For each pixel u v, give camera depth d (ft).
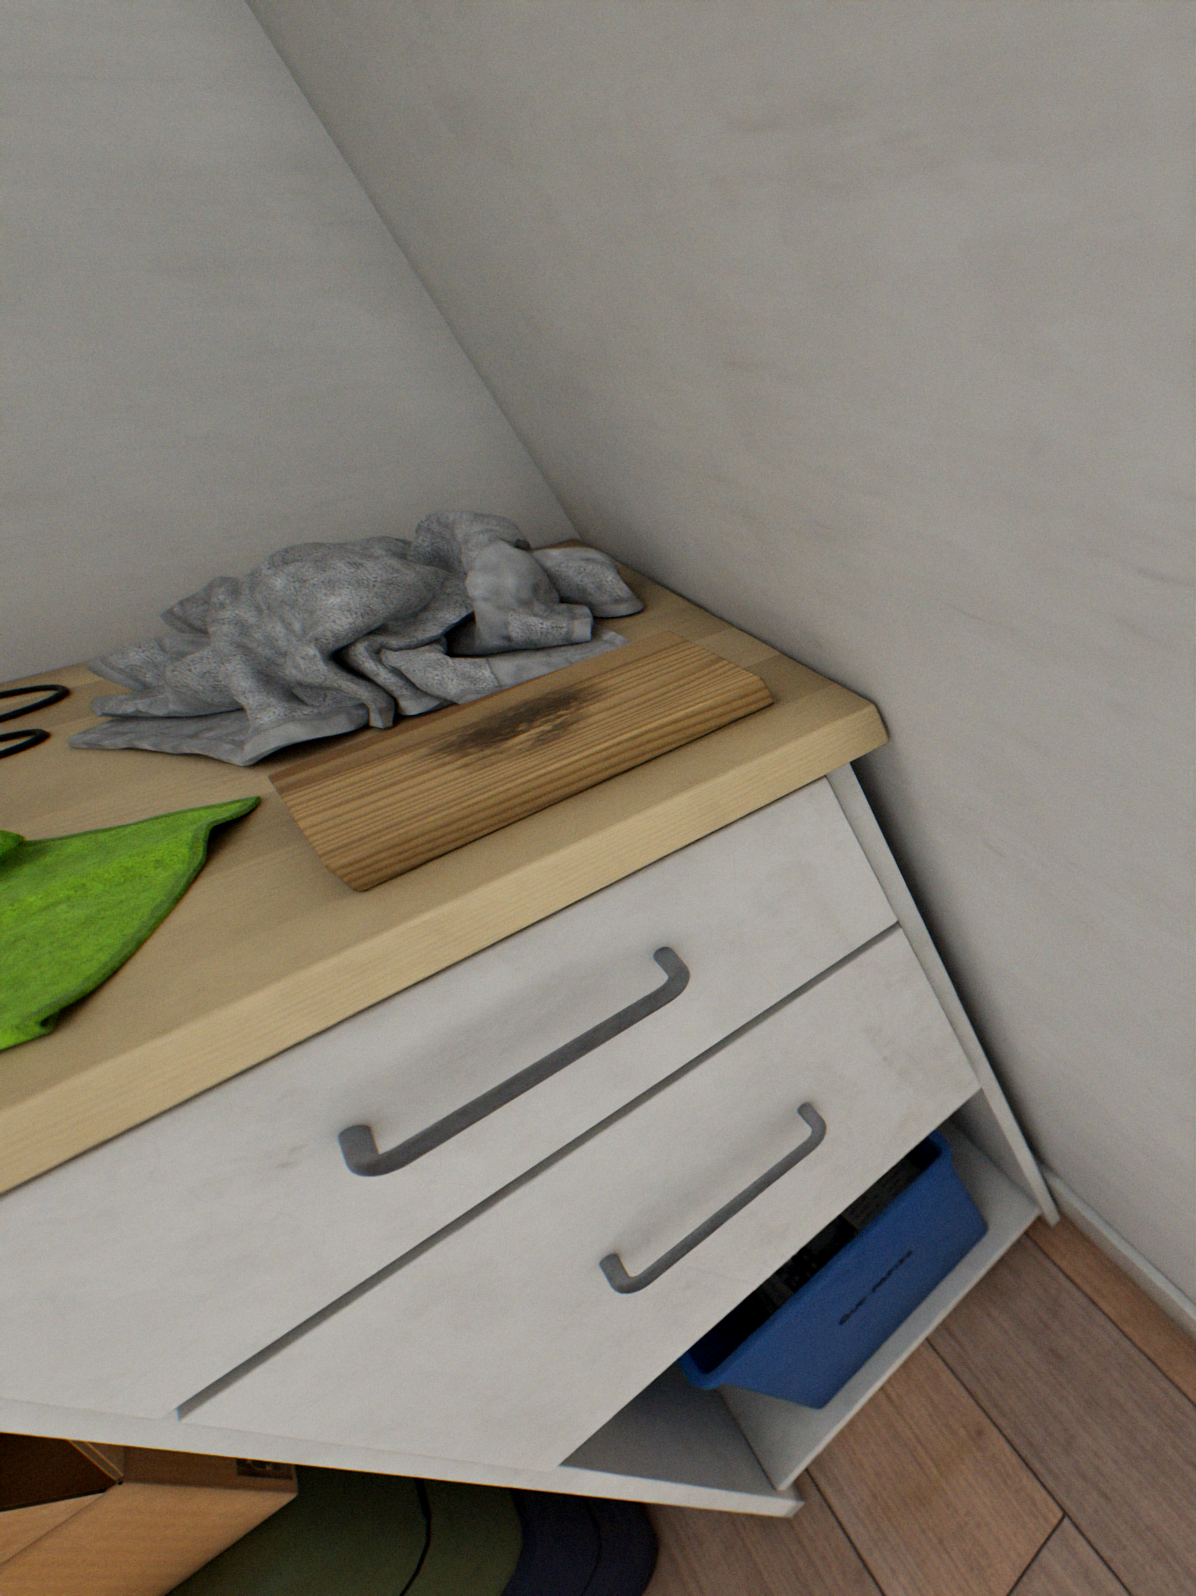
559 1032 1.230
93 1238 0.901
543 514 2.076
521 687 1.324
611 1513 2.517
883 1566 2.588
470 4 0.920
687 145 0.803
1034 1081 2.410
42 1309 0.893
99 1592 1.393
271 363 1.620
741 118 0.725
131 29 1.348
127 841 1.093
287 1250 1.064
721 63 0.700
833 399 0.902
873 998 1.776
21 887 1.017
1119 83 0.480
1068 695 0.942
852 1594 2.537
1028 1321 3.148
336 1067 1.015
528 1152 1.278
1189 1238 2.262
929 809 1.541
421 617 1.432
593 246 1.076
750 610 1.552
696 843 1.273
